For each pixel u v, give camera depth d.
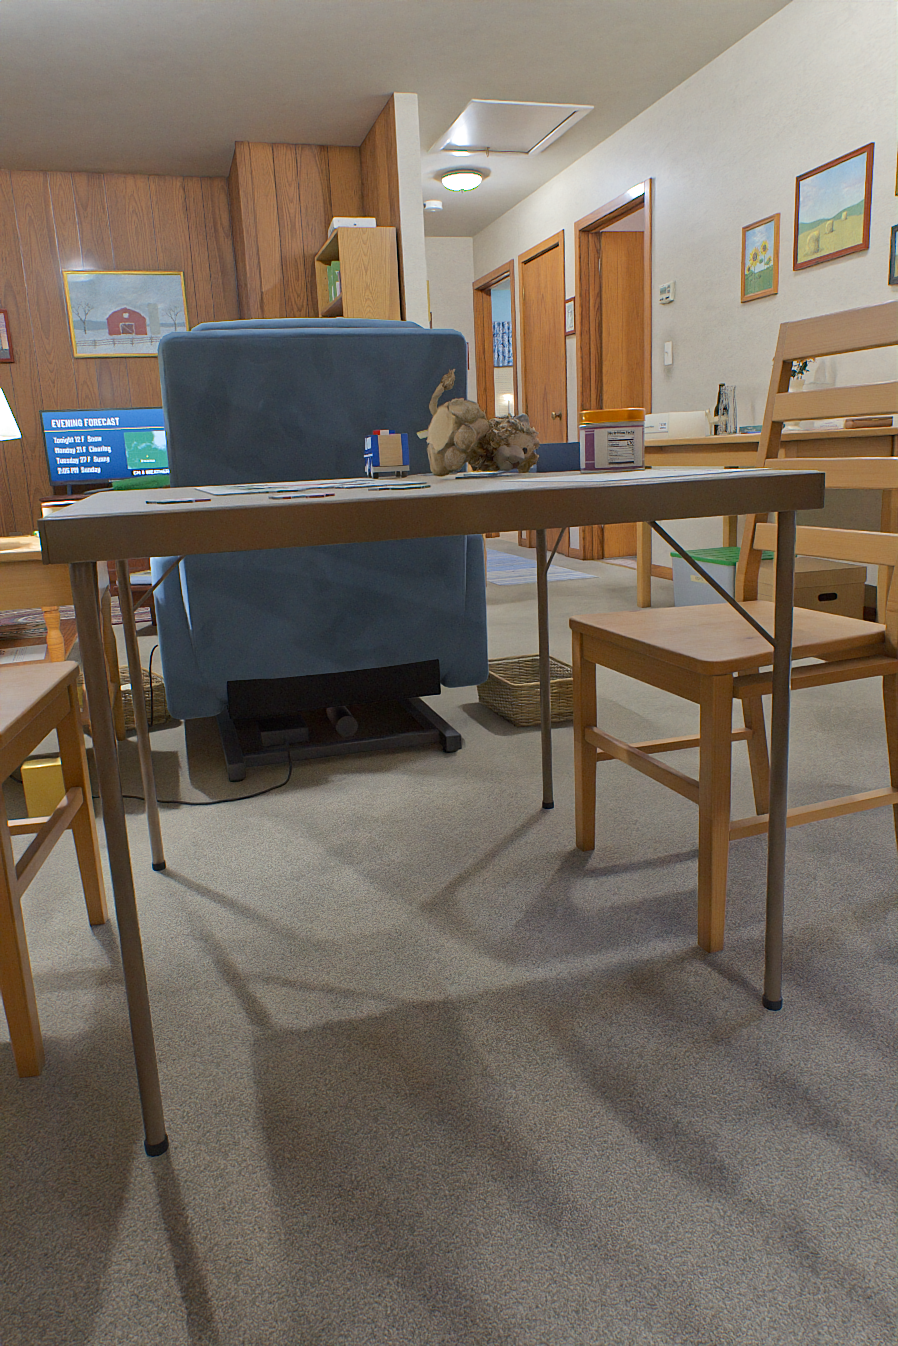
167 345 2.012
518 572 5.878
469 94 4.699
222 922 1.606
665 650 1.430
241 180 5.258
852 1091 1.123
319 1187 1.015
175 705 2.312
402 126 4.666
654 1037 1.241
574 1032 1.259
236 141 5.213
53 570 2.190
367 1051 1.240
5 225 5.594
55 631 3.062
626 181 5.310
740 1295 0.866
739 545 4.630
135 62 4.153
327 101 4.702
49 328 5.763
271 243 5.371
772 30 4.010
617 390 6.140
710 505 1.087
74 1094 1.185
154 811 1.799
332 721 2.508
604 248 5.936
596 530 6.336
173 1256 0.937
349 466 2.208
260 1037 1.282
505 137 5.367
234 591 2.245
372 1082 1.179
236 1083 1.189
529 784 2.192
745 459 3.549
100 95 4.502
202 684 2.315
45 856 1.340
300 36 3.970
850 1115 1.084
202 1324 0.862
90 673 0.950
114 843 0.991
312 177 5.364
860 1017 1.264
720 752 1.369
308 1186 1.017
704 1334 0.830
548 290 6.481
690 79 4.616
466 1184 1.009
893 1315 0.841
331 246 5.071
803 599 3.549
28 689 1.361
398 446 1.663
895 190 3.432
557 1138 1.069
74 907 1.688
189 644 2.285
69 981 1.446
